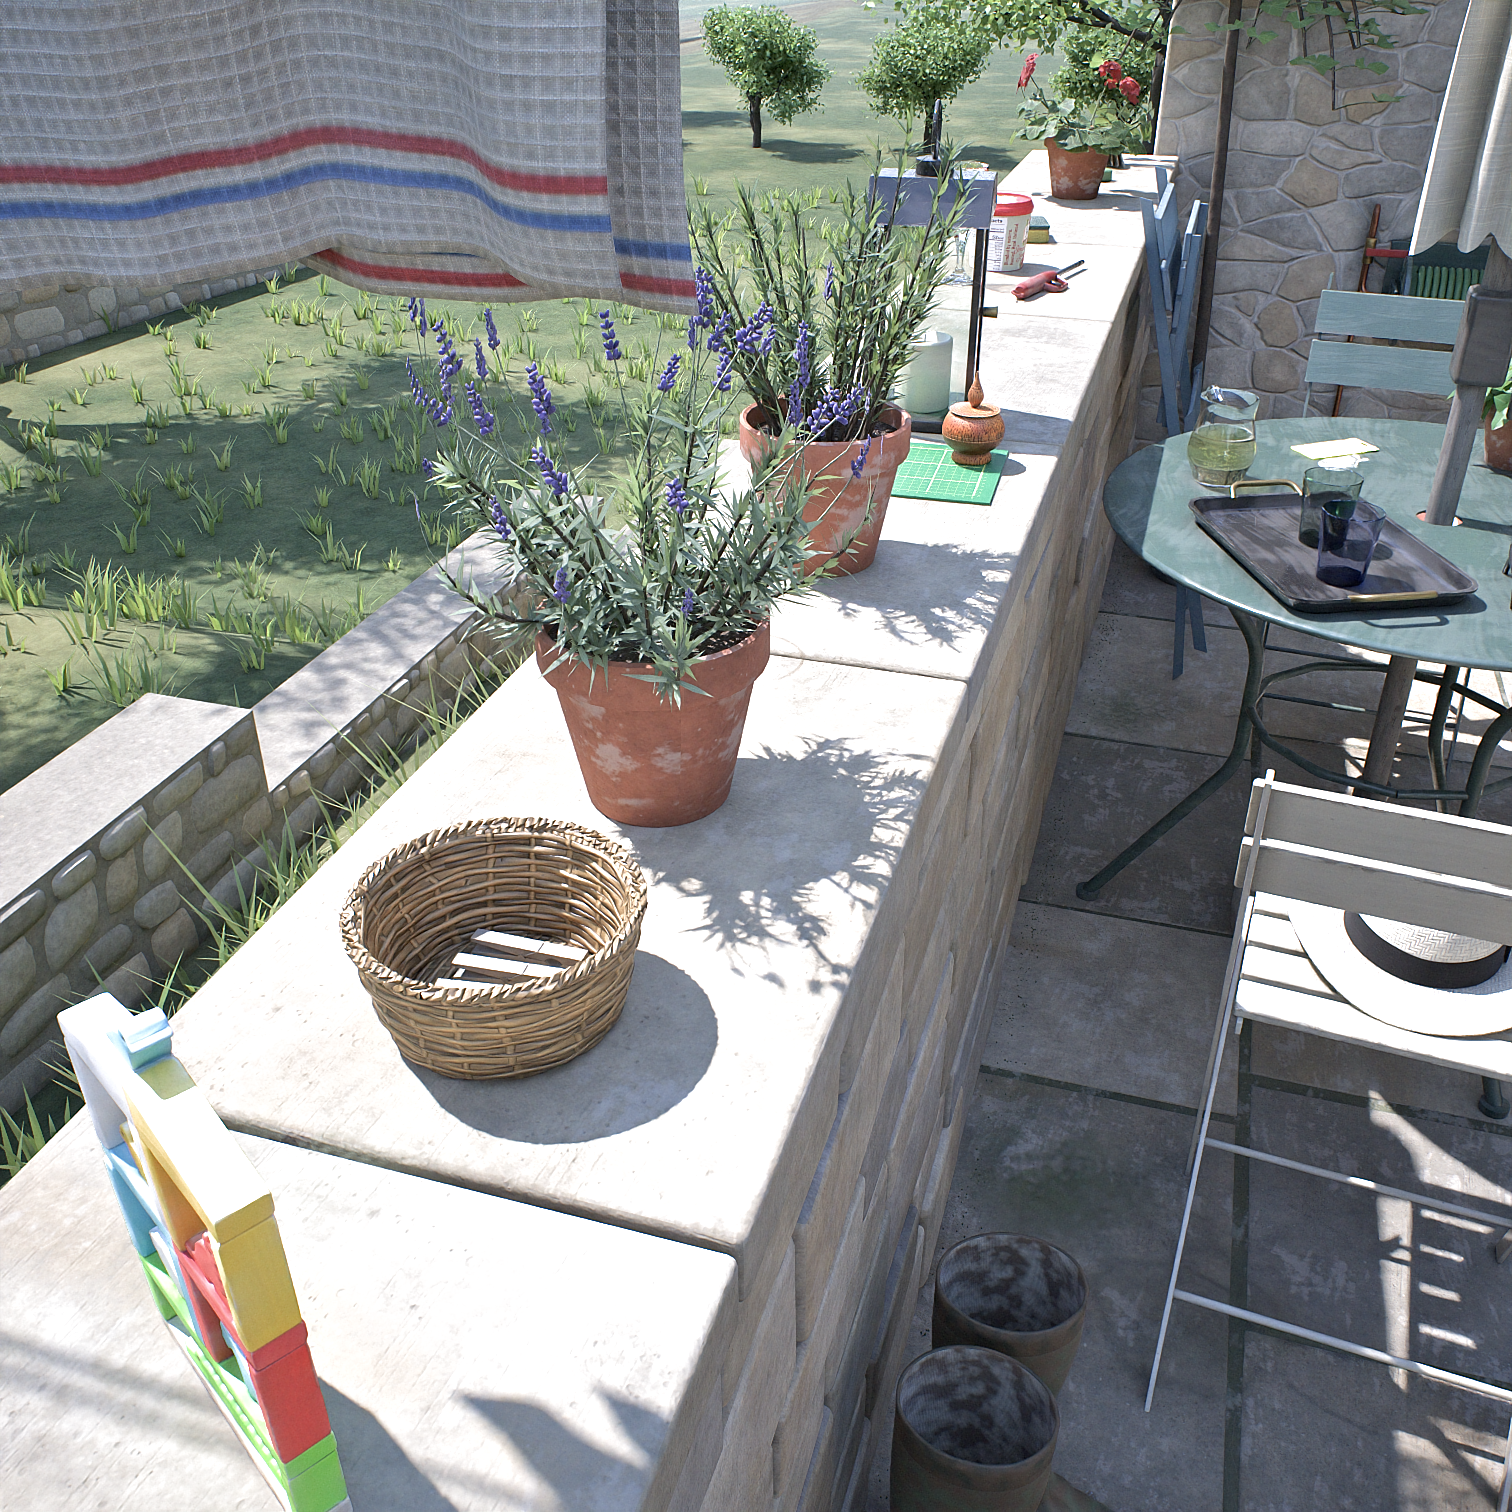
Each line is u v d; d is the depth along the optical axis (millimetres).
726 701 961
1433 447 2264
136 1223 617
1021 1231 1849
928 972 1394
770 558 869
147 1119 503
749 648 946
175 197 440
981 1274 1380
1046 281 2383
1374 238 3557
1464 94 1706
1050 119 3125
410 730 5787
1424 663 3224
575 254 427
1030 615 1809
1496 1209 1882
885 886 954
